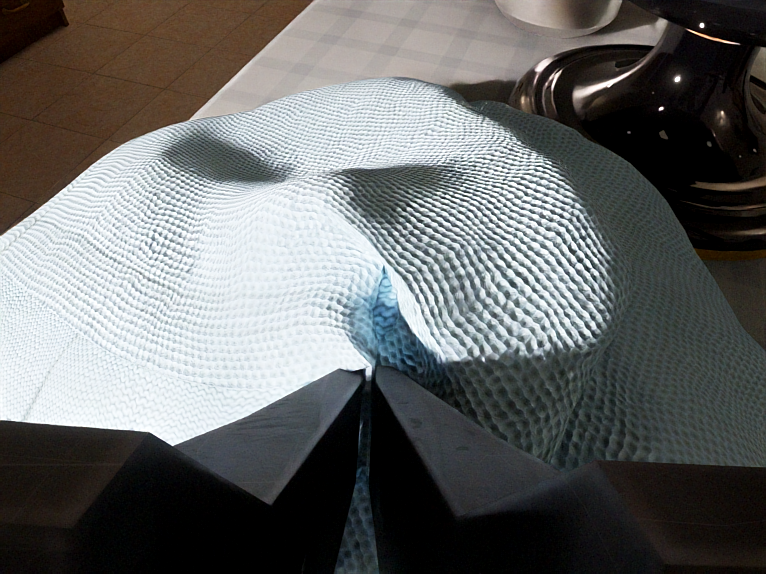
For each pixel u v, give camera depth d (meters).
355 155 0.161
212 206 0.136
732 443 0.093
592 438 0.087
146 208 0.144
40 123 1.688
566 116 0.202
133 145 0.178
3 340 0.141
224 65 1.917
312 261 0.102
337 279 0.098
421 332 0.088
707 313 0.122
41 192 1.479
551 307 0.089
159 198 0.145
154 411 0.105
